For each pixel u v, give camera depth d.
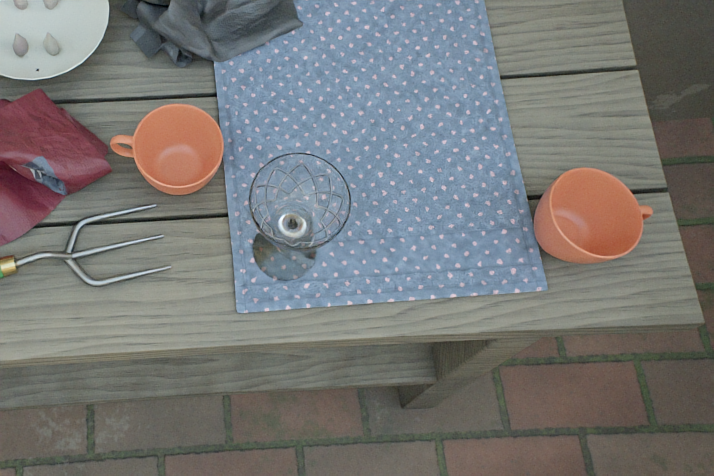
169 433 1.698
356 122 1.006
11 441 1.690
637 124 1.014
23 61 1.025
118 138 0.938
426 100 1.017
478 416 1.721
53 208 0.968
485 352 1.265
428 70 1.030
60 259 0.935
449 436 1.707
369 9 1.056
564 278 0.953
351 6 1.057
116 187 0.979
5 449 1.685
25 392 1.457
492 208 0.974
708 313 1.798
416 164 0.990
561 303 0.944
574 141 1.006
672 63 1.711
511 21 1.057
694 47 1.664
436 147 0.997
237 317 0.932
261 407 1.718
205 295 0.940
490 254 0.956
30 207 0.956
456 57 1.036
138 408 1.713
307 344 0.938
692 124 1.934
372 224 0.965
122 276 0.936
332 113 1.010
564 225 0.963
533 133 1.009
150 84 1.023
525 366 1.755
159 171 0.979
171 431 1.700
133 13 1.035
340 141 0.998
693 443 1.715
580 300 0.945
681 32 1.613
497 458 1.696
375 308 0.938
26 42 1.012
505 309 0.941
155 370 1.472
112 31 1.045
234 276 0.947
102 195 0.976
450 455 1.696
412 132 1.003
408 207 0.973
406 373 1.478
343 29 1.046
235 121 1.004
